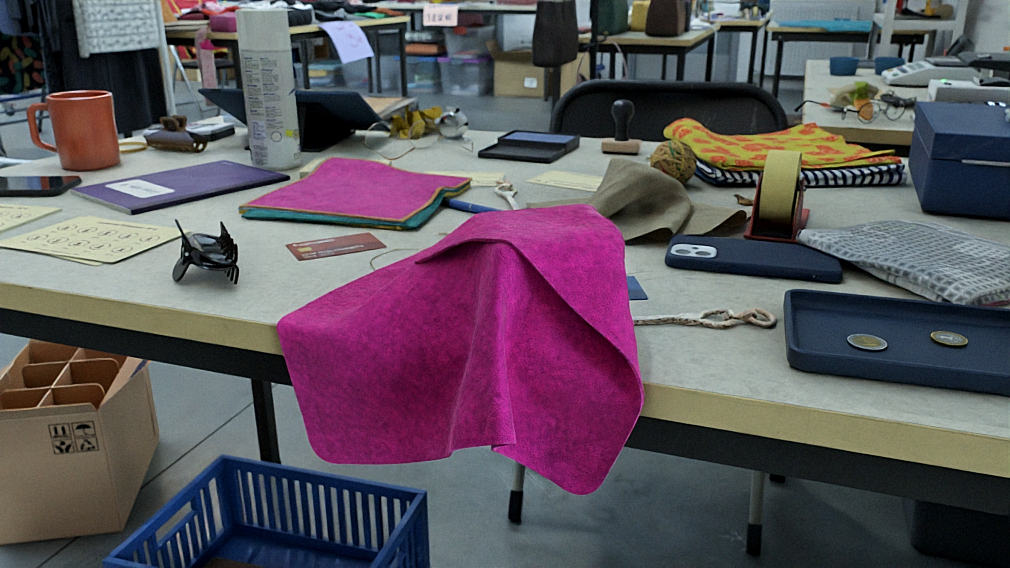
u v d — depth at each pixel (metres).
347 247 0.781
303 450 1.796
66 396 1.536
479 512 1.590
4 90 3.650
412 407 0.588
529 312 0.547
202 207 0.917
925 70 1.859
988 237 0.812
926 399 0.504
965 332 0.588
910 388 0.517
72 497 1.491
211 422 1.908
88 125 1.067
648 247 0.783
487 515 1.581
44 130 5.455
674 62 7.801
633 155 1.178
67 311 0.680
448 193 0.939
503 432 0.510
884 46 3.432
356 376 0.593
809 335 0.583
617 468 1.731
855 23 4.456
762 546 1.495
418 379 0.579
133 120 3.597
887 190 0.988
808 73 2.140
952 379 0.510
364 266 0.733
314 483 1.424
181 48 5.220
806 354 0.531
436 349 0.568
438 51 7.011
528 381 0.551
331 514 1.442
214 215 0.887
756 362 0.552
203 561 1.436
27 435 1.435
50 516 1.496
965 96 1.419
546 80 6.607
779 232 0.798
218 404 1.988
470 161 1.141
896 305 0.618
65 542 1.506
